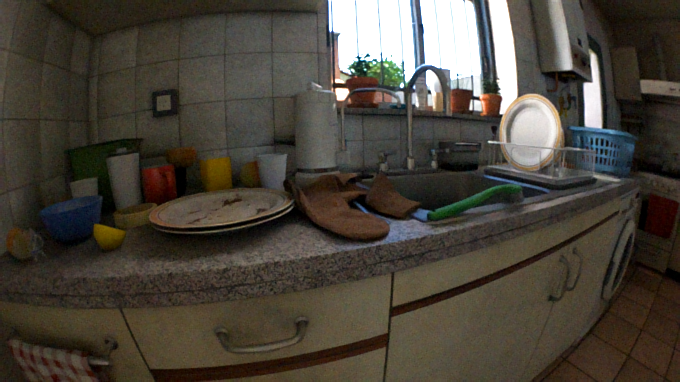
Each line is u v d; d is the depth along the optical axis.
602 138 0.896
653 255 1.253
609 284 0.849
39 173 0.383
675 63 0.874
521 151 0.771
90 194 0.440
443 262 0.411
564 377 0.798
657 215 1.211
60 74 0.425
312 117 0.655
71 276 0.224
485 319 0.496
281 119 0.838
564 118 1.330
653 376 0.456
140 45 0.633
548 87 1.224
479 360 0.538
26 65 0.270
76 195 0.415
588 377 0.726
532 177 0.802
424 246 0.363
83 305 0.231
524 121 0.751
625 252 0.963
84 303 0.231
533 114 0.713
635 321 0.887
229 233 0.391
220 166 0.610
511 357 0.607
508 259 0.474
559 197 0.524
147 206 0.488
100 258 0.283
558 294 0.624
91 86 0.601
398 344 0.424
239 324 0.327
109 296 0.243
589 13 1.347
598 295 0.890
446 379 0.509
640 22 1.124
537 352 0.688
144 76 0.665
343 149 0.703
